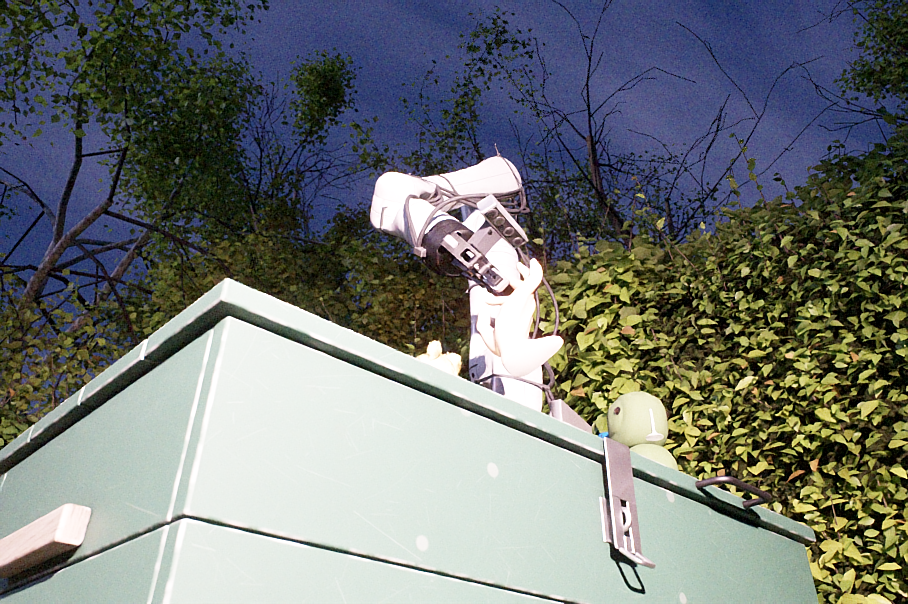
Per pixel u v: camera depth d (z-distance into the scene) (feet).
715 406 5.126
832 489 4.536
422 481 1.960
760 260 5.514
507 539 2.085
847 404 4.466
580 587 2.208
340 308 18.237
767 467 4.691
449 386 2.126
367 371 1.990
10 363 14.804
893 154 5.456
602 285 6.449
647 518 2.587
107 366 15.303
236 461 1.623
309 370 1.859
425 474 1.977
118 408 2.061
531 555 2.123
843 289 4.777
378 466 1.882
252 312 1.777
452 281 18.406
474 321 4.359
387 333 18.843
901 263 4.559
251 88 19.248
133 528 1.650
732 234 6.164
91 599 1.657
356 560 1.726
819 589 4.160
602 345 5.966
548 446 2.379
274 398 1.755
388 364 2.000
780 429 4.610
